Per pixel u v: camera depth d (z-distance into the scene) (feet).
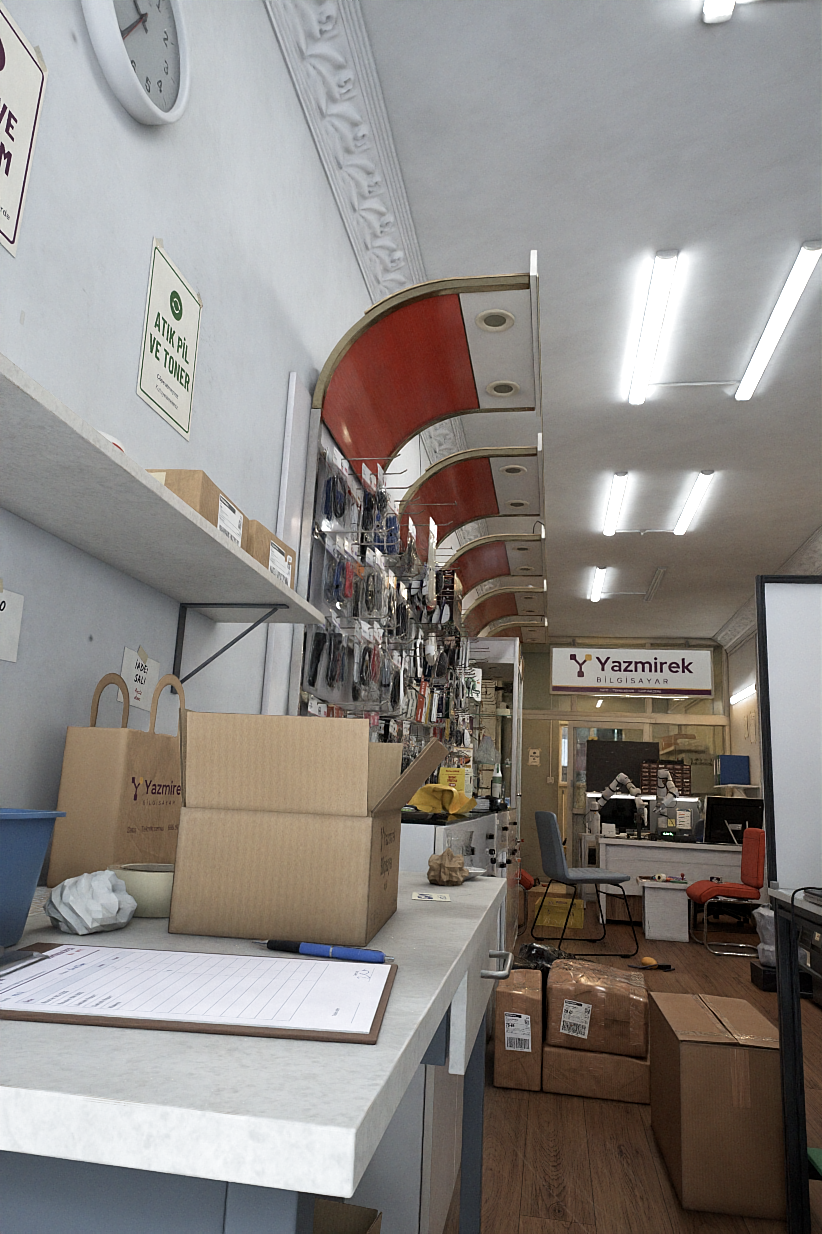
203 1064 1.462
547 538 21.428
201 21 5.425
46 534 3.837
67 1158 1.276
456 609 14.212
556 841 19.732
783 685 7.640
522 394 9.695
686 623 30.501
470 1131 4.757
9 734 3.592
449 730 15.283
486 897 4.123
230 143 5.925
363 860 2.689
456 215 9.682
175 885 2.733
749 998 15.604
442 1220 6.428
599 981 10.370
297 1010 1.796
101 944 2.477
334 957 2.437
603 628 32.090
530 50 7.503
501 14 7.172
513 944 19.168
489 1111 9.333
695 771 34.148
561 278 10.751
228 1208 1.281
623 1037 9.984
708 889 20.333
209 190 5.579
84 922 2.607
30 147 3.679
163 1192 1.314
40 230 3.767
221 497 4.174
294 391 7.227
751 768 28.613
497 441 15.755
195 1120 1.254
